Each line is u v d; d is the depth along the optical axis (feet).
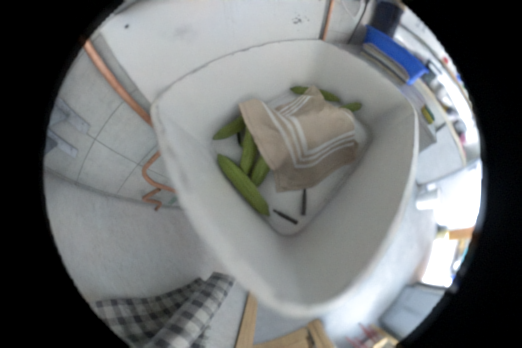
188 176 0.387
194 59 0.529
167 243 1.088
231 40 0.553
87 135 0.247
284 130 0.752
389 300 1.424
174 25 0.251
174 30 0.280
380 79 0.685
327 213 0.774
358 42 1.230
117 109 0.381
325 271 0.362
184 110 0.742
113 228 0.511
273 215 0.918
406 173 0.357
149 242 0.845
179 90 0.623
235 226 0.419
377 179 0.566
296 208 0.929
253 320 0.909
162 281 0.626
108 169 0.528
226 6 0.293
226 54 0.635
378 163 0.672
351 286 0.225
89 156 0.317
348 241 0.416
